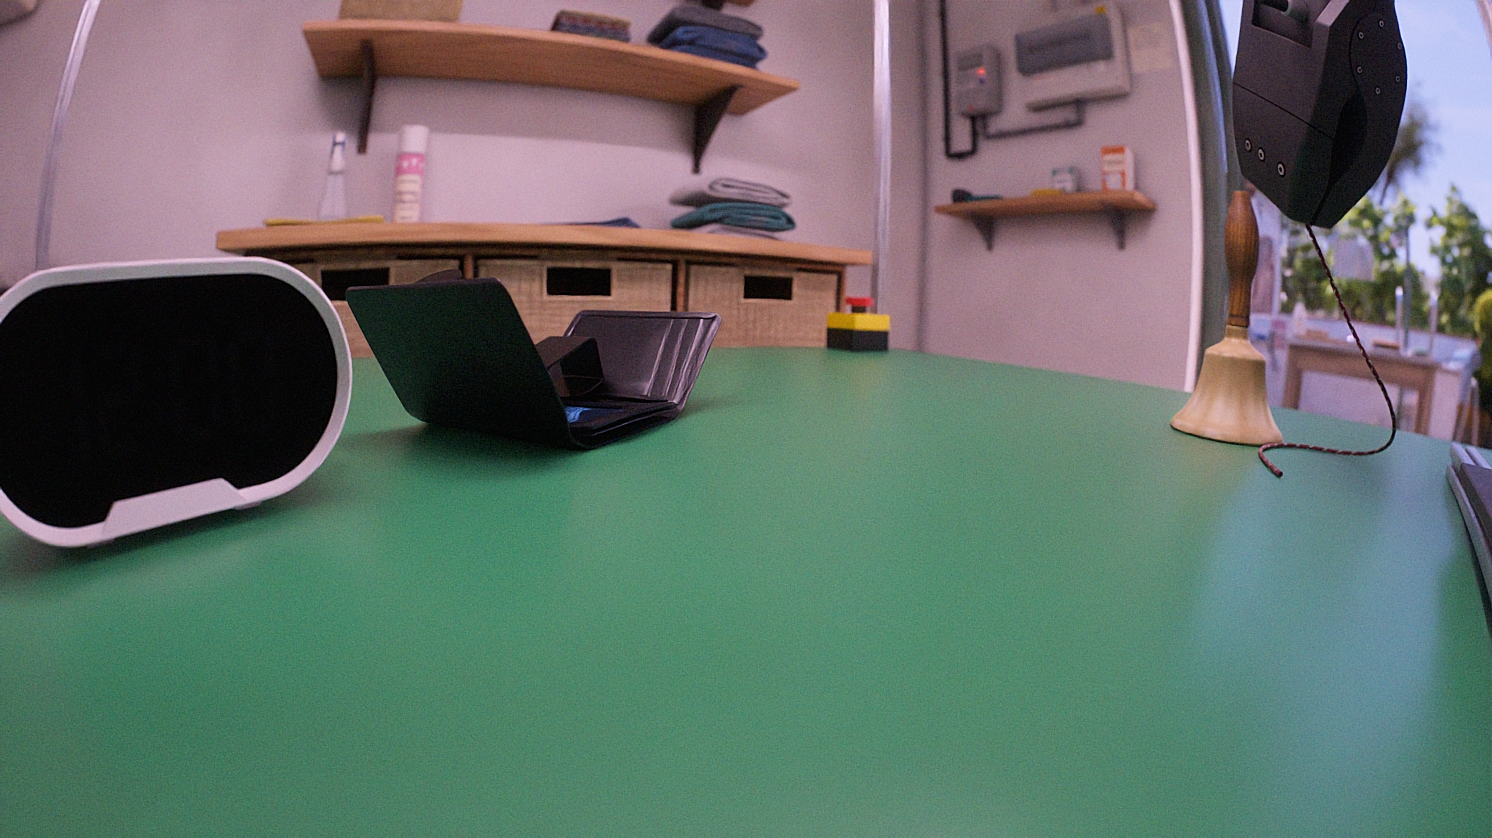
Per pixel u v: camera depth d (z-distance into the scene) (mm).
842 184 1571
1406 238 2311
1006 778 66
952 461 242
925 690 89
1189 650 91
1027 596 122
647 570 134
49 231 321
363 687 76
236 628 80
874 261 956
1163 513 171
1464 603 71
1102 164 1137
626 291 881
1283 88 177
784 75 1421
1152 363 1177
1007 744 74
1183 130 1029
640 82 1130
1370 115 145
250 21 722
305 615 92
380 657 85
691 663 97
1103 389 515
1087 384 552
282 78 803
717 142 1356
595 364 340
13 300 55
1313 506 164
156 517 100
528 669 90
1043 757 70
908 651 102
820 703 87
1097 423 337
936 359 769
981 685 90
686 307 945
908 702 86
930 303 1768
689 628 109
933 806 63
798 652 102
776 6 1372
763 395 408
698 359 342
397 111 960
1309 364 1998
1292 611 96
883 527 167
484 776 63
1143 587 120
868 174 1615
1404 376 1550
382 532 139
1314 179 181
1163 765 62
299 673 74
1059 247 1368
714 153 1357
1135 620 106
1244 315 290
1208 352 308
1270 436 270
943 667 96
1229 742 63
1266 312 3555
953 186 1646
